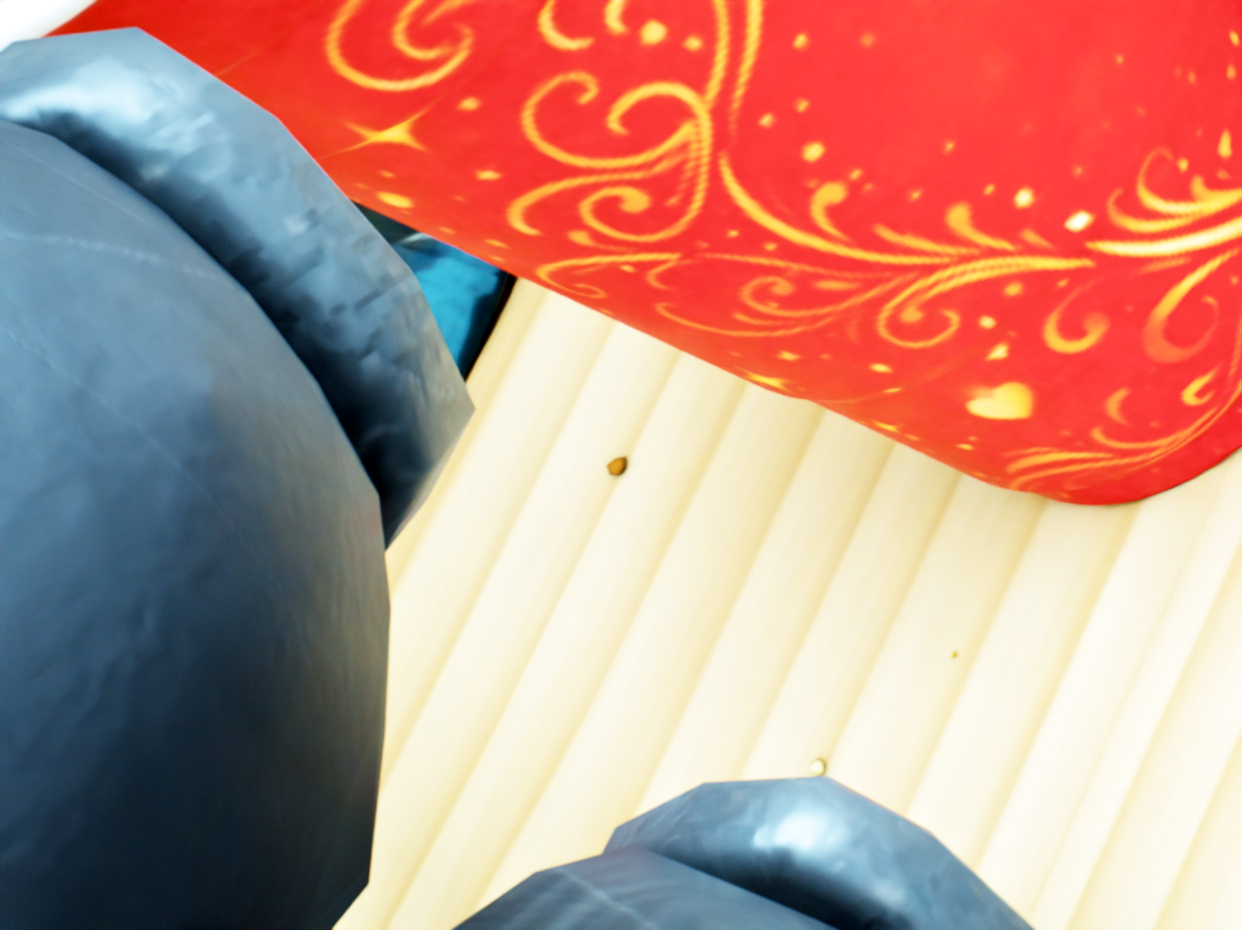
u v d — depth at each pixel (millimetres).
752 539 305
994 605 276
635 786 298
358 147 219
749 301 237
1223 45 249
